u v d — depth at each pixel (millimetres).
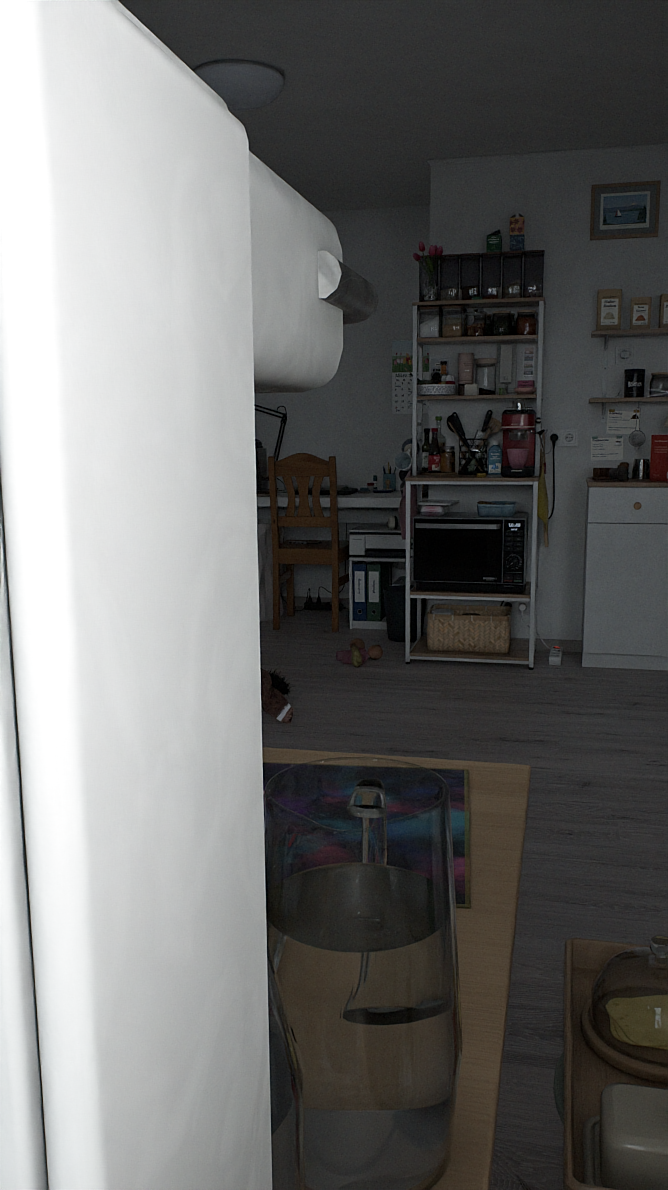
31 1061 122
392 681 4358
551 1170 1504
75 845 115
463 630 4624
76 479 111
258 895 185
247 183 166
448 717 3818
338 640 5192
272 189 209
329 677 4438
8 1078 120
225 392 159
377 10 2957
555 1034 1838
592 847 2641
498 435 4795
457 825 939
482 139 4320
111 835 123
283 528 6122
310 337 241
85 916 117
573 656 4785
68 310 108
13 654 112
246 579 172
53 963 117
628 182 4451
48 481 107
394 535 5354
